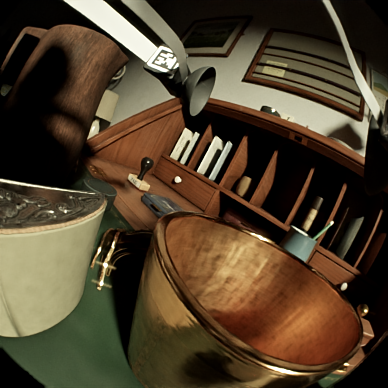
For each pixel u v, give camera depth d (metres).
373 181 0.050
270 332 0.088
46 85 0.111
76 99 0.139
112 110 1.178
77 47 0.114
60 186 0.180
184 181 0.558
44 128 0.121
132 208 0.291
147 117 0.535
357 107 0.428
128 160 0.556
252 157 0.543
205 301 0.115
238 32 0.812
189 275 0.109
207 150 0.590
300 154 0.471
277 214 0.545
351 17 0.371
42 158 0.131
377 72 0.348
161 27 0.064
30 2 0.942
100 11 0.057
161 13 1.513
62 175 0.170
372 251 0.262
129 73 1.397
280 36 0.648
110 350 0.064
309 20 0.560
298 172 0.530
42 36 0.106
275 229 0.538
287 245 0.292
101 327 0.078
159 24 0.062
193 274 0.111
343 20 0.419
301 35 0.582
